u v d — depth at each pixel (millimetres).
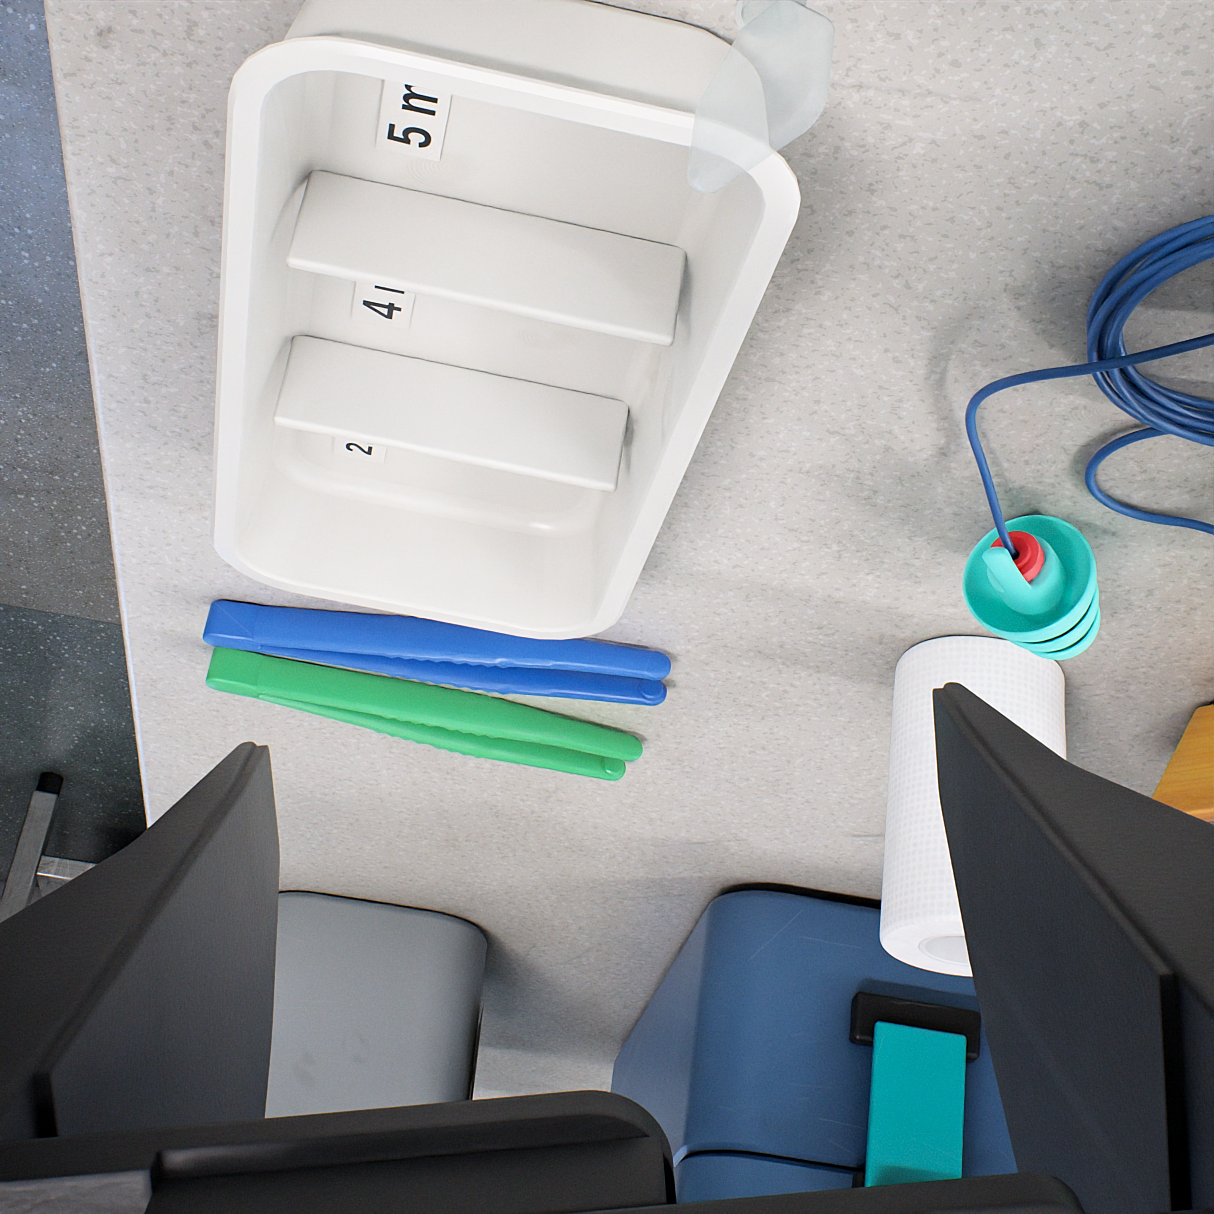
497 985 848
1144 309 407
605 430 447
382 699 594
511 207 399
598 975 820
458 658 556
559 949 798
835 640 546
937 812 510
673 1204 111
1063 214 386
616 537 461
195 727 650
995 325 418
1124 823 160
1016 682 526
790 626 542
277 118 353
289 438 483
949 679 528
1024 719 522
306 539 491
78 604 2519
